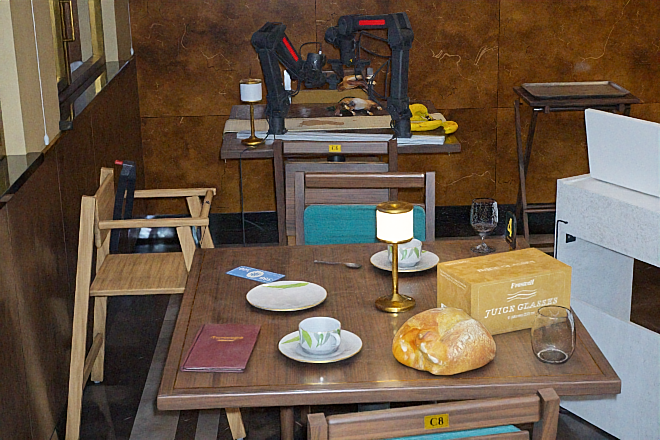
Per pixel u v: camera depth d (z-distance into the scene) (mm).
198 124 5426
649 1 5330
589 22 5349
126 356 4105
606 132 3320
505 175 5562
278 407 3672
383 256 2798
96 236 3327
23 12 3179
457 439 1808
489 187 5577
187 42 5305
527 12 5323
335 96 4989
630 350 3286
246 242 5405
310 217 3164
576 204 3374
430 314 2186
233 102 5400
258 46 4077
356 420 1711
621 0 5323
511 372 2147
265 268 2770
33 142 3247
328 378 2138
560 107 4975
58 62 4006
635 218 3166
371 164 3635
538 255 2435
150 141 5442
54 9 3949
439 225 5608
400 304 2471
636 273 4856
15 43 3075
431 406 1740
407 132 4085
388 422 1721
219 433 3505
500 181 5570
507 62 5391
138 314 4512
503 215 5610
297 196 3202
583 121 5494
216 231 5578
